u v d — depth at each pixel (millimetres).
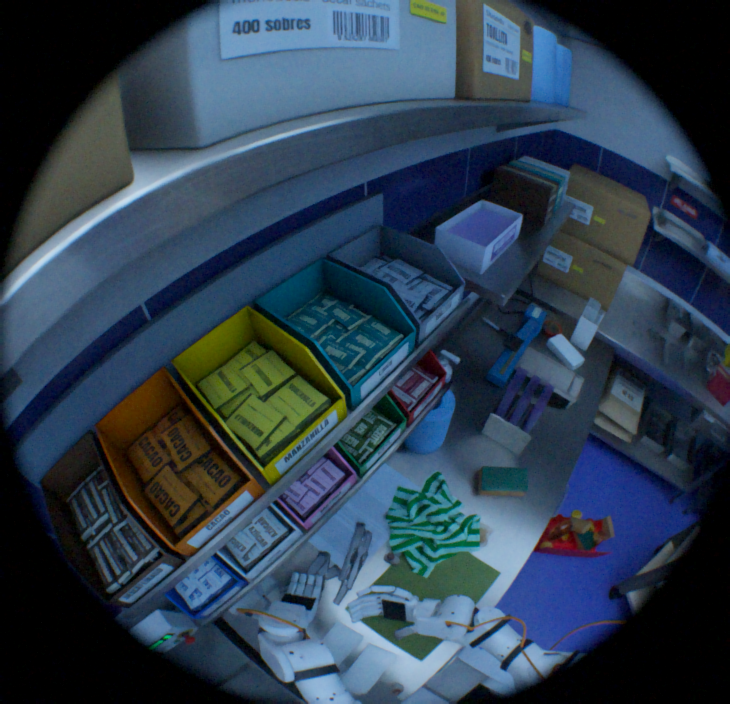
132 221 106
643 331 1401
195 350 463
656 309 1530
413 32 187
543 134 1340
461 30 237
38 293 80
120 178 109
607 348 1327
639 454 1600
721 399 1010
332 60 162
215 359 503
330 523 890
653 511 1481
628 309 1521
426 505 864
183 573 314
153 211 112
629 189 1297
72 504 308
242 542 536
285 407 452
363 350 523
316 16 128
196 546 335
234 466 435
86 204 100
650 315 1491
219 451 450
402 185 710
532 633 1132
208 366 496
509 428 978
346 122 167
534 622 1181
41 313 84
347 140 176
